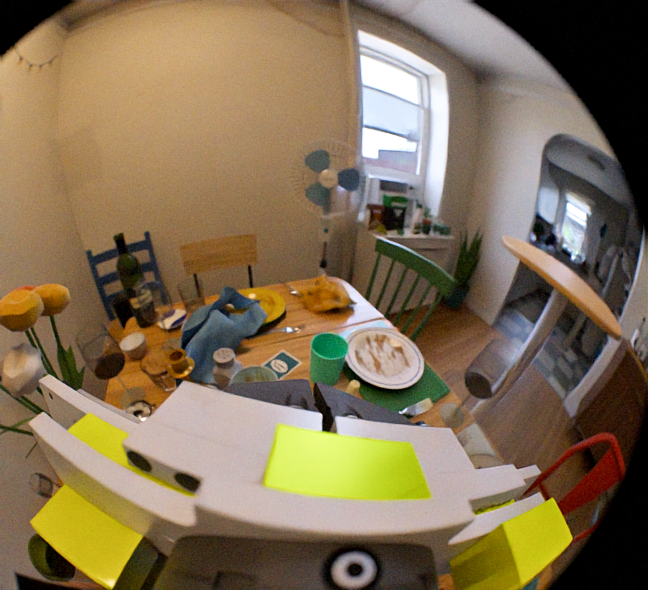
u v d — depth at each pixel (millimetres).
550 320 395
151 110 733
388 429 58
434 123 1148
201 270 1149
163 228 1170
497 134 892
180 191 1074
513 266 1324
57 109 465
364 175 1470
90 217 969
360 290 1671
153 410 437
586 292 231
